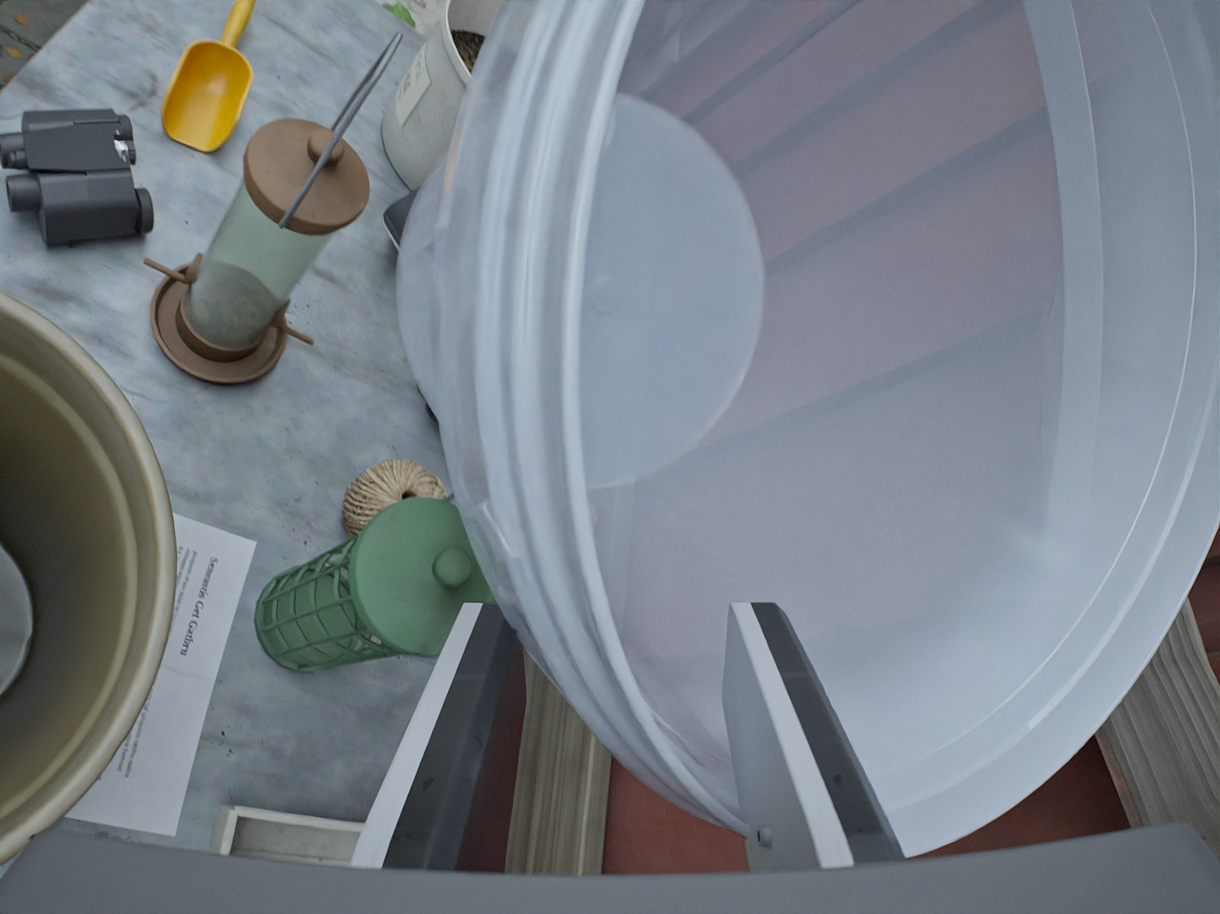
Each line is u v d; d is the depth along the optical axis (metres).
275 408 0.533
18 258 0.420
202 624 0.448
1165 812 0.209
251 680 0.460
